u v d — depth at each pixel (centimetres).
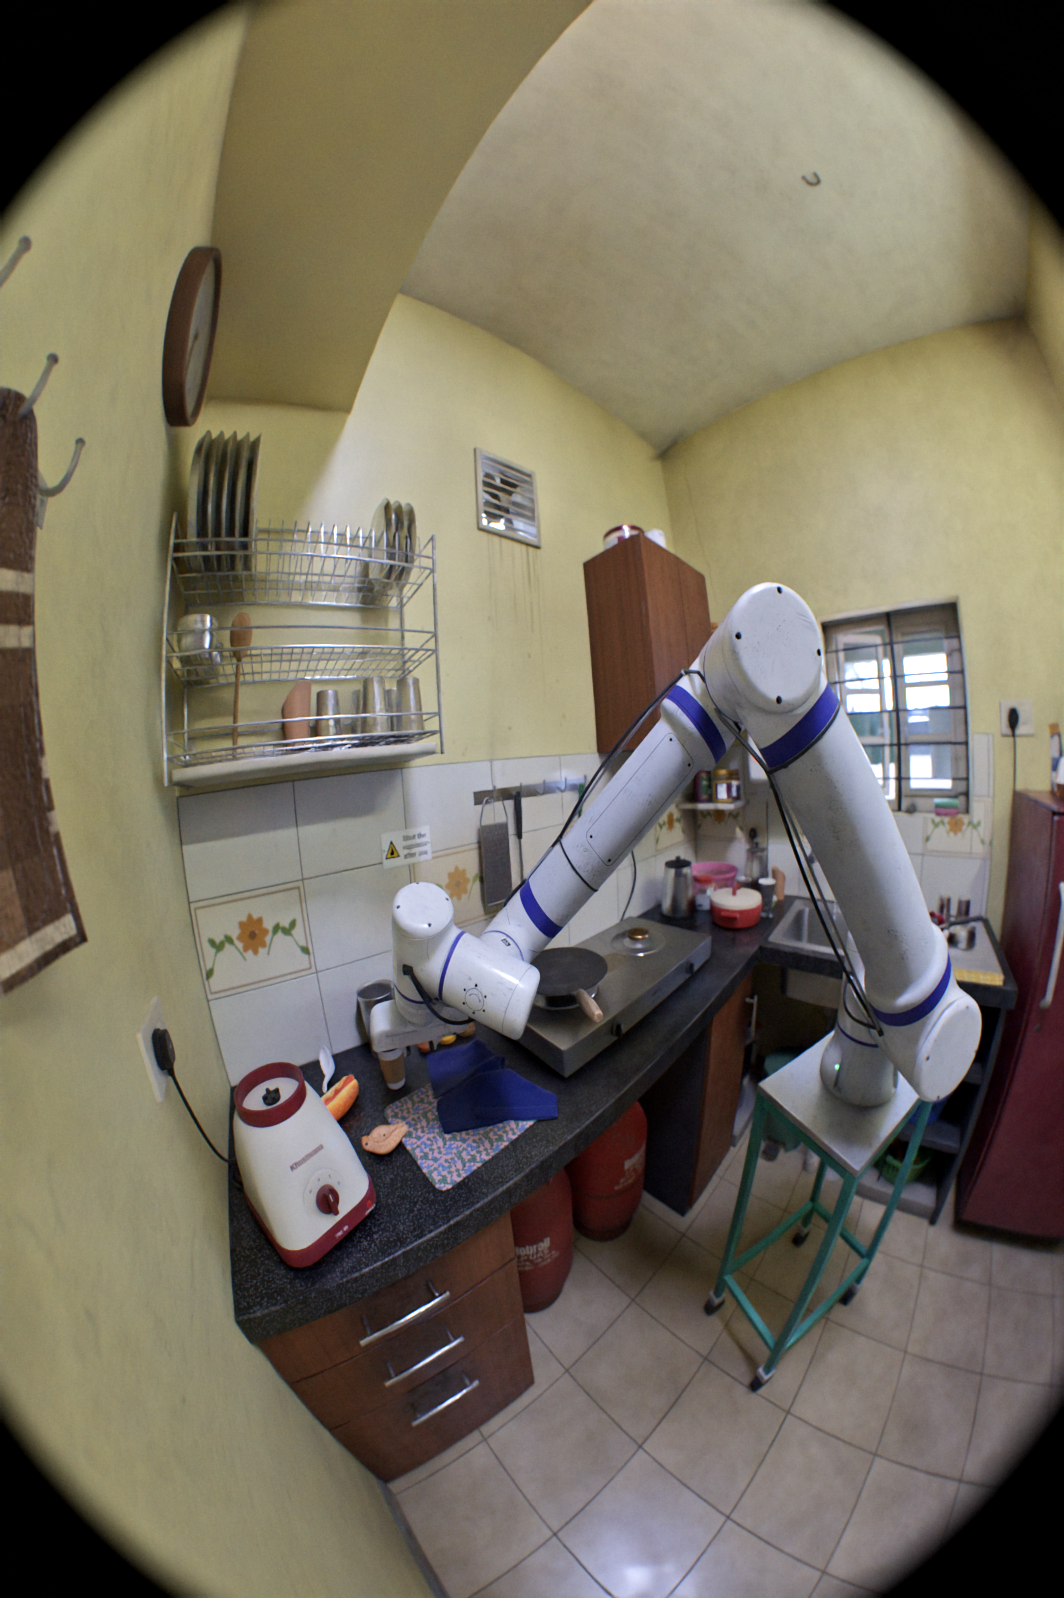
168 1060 35.2
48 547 14.7
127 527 32.0
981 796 87.8
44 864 12.3
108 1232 13.0
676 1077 115.1
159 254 14.2
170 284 20.5
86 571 22.7
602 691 147.0
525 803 131.0
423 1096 78.3
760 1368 51.4
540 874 68.5
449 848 113.9
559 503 138.8
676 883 153.7
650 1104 124.7
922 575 96.4
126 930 34.1
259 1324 28.9
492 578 120.7
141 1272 14.7
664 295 94.2
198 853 71.4
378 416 92.0
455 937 59.4
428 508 105.1
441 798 111.9
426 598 106.7
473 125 23.5
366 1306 40.6
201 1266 26.1
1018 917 63.4
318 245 38.3
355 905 96.5
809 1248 82.6
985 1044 62.5
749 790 177.8
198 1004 63.4
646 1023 97.3
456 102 19.1
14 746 10.1
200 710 70.8
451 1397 45.2
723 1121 121.4
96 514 22.4
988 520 66.2
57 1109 12.6
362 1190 48.9
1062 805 41.1
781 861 166.6
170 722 64.5
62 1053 15.3
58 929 12.9
